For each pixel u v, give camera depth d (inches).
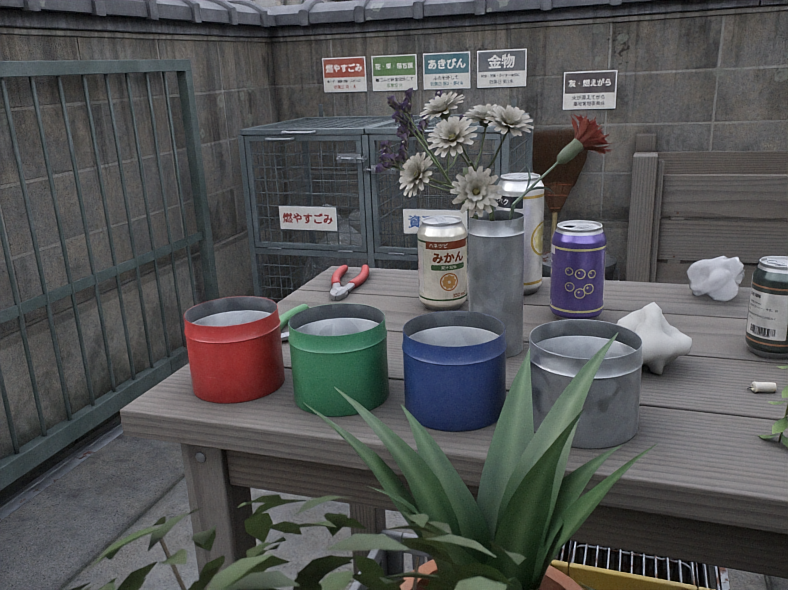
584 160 119.87
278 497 12.63
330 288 43.64
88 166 91.46
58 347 88.12
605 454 19.30
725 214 92.20
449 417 26.05
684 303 38.45
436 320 28.85
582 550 74.76
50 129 85.40
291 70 133.80
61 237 83.83
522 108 122.65
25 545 72.74
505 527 16.94
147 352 103.98
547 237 127.45
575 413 19.49
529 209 39.09
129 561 69.53
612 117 118.60
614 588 45.65
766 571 24.27
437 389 25.85
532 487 16.21
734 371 30.20
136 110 99.44
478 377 25.69
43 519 76.78
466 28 121.46
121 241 98.07
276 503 12.86
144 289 102.47
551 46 118.28
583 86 118.38
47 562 70.05
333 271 47.19
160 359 103.89
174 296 109.21
